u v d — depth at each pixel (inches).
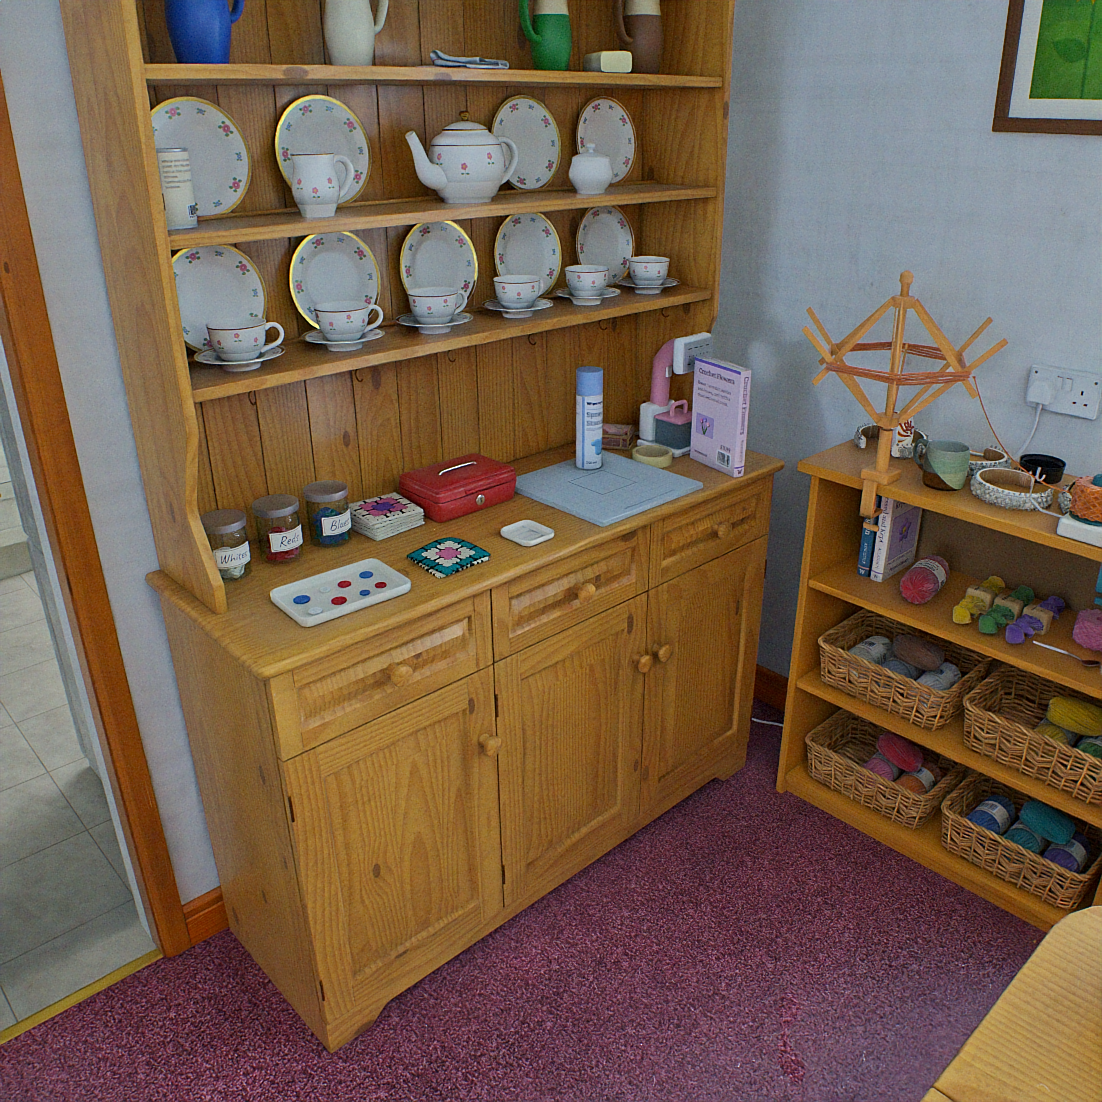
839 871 85.00
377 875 65.98
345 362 60.54
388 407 74.19
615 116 80.44
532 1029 70.34
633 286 80.88
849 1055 67.89
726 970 75.17
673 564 79.06
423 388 75.94
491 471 74.43
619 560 74.21
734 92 90.43
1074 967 39.29
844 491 84.99
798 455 97.37
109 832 89.99
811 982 73.91
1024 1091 34.14
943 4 74.08
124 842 73.90
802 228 89.46
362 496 75.04
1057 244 73.30
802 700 91.81
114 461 62.05
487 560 66.32
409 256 70.50
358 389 71.82
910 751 88.42
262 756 59.58
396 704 62.35
